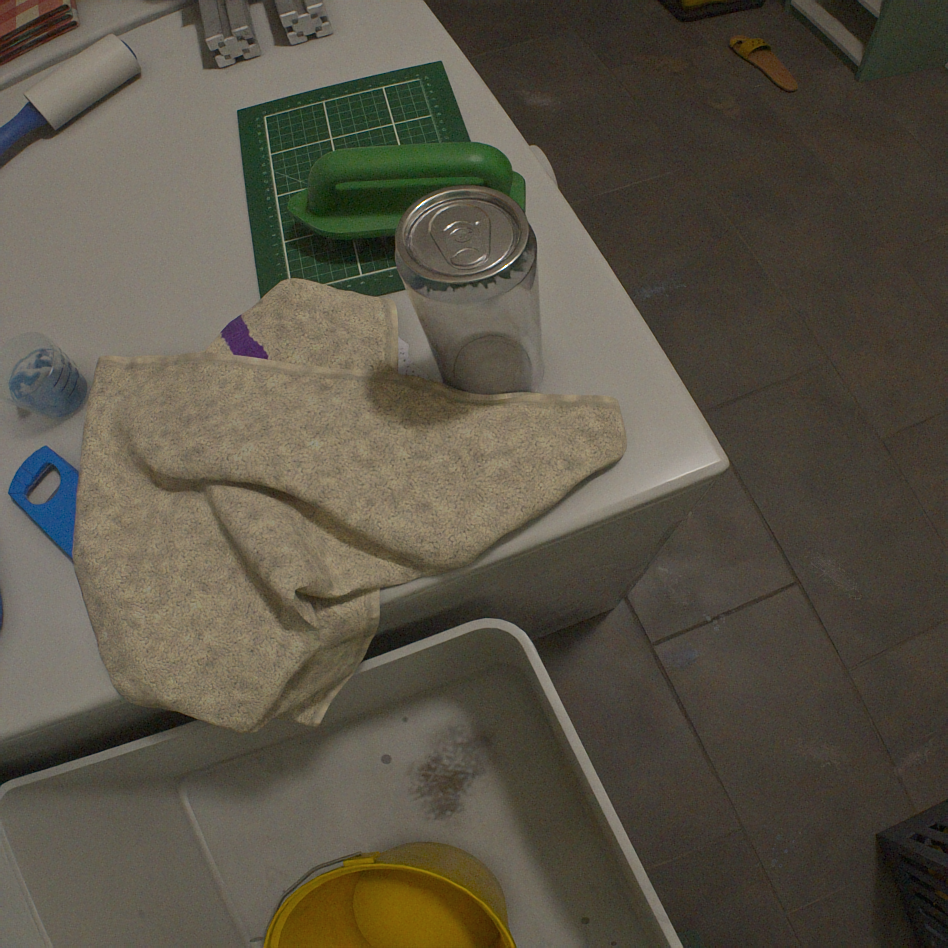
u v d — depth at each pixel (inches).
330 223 19.98
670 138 68.80
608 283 20.57
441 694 33.94
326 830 32.30
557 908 30.55
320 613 18.12
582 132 69.67
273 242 21.69
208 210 22.45
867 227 64.41
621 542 23.74
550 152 69.10
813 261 63.61
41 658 18.41
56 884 22.33
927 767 50.10
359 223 19.90
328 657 19.32
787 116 69.01
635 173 67.69
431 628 26.42
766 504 57.31
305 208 20.22
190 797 33.09
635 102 70.63
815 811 49.95
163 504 18.71
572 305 20.43
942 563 54.76
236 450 17.36
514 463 17.75
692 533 57.07
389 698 31.78
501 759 32.85
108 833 26.77
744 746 51.91
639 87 71.19
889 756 50.73
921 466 57.26
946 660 52.45
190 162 23.19
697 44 72.90
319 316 18.98
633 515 19.83
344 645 19.51
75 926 21.82
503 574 20.94
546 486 17.68
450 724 33.49
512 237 13.58
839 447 58.27
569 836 31.56
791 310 62.26
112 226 22.63
